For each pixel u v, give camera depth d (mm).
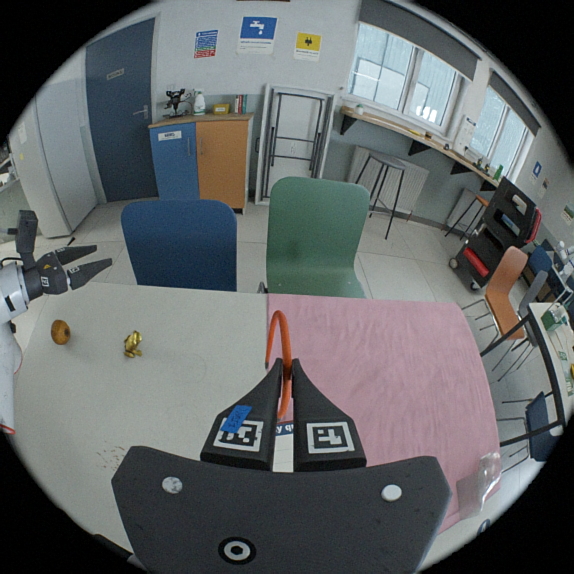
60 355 283
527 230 956
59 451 160
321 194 754
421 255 1932
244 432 67
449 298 1599
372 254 1801
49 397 218
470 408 318
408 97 1303
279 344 394
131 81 978
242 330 404
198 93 1192
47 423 182
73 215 1506
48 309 337
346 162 1880
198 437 270
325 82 1253
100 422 237
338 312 454
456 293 1658
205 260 666
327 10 638
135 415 267
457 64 739
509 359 1216
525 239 988
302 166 1823
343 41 899
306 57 1063
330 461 54
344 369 375
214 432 65
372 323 446
